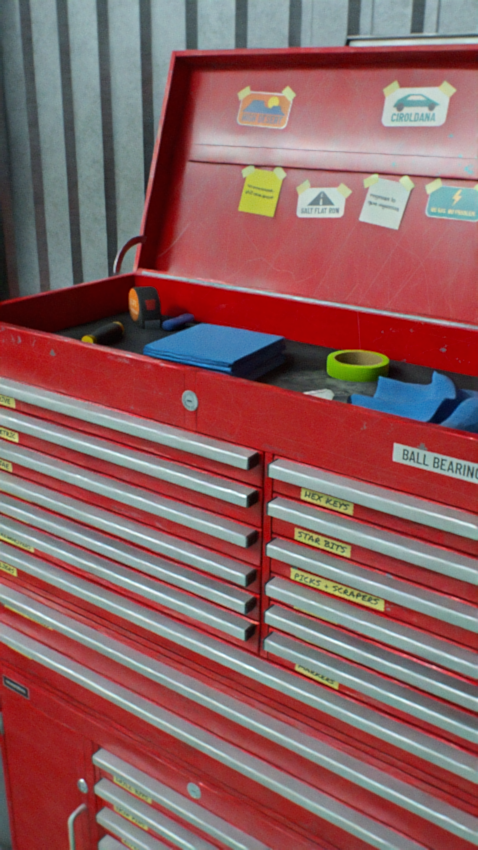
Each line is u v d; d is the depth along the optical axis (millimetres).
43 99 2070
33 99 2111
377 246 1500
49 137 2096
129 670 1394
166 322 1582
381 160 1487
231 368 1260
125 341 1520
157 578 1290
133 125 1929
